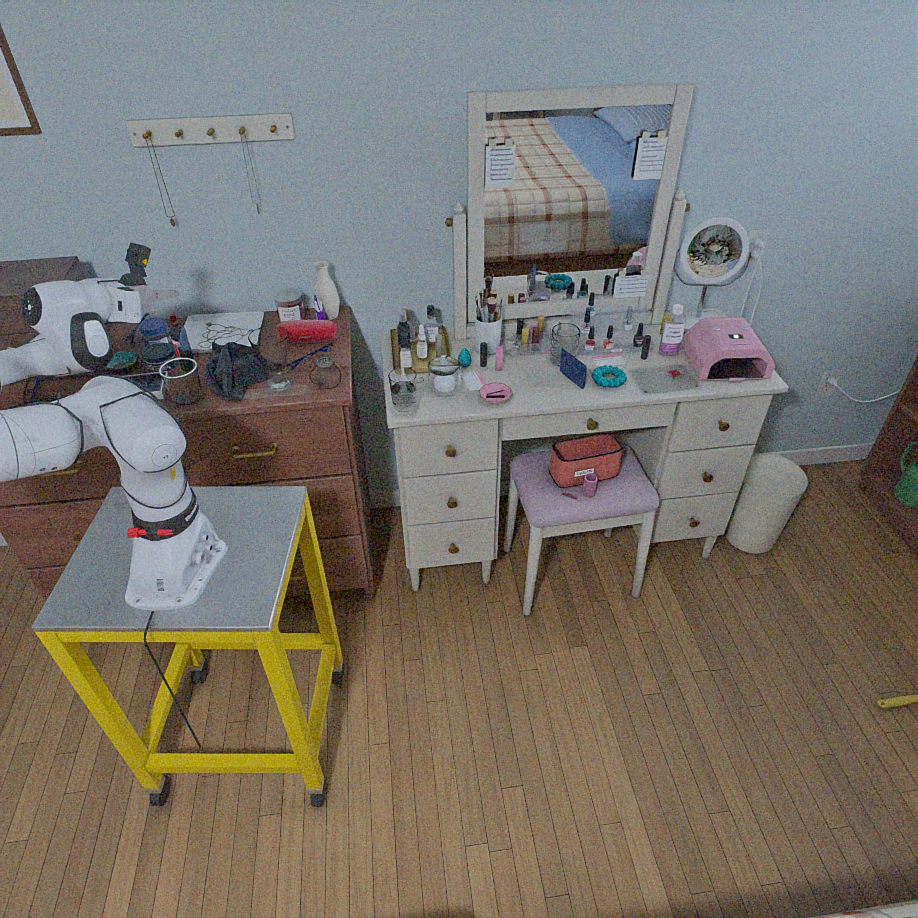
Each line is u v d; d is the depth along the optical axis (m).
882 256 2.202
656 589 2.307
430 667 2.089
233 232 1.877
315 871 1.667
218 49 1.599
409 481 1.937
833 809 1.765
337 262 1.971
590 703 1.995
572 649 2.133
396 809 1.775
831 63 1.802
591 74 1.741
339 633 2.185
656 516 2.175
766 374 1.895
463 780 1.830
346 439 1.789
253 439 1.745
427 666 2.092
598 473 2.021
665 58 1.740
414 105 1.732
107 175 1.742
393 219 1.913
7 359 1.308
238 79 1.644
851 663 2.087
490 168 1.766
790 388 2.512
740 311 2.265
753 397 1.907
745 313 2.273
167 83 1.630
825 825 1.736
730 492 2.158
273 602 1.326
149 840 1.724
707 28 1.709
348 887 1.640
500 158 1.753
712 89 1.804
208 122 1.680
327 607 1.812
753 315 2.175
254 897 1.626
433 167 1.836
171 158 1.736
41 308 1.270
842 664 2.085
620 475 2.071
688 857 1.683
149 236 1.853
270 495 1.552
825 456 2.759
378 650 2.137
